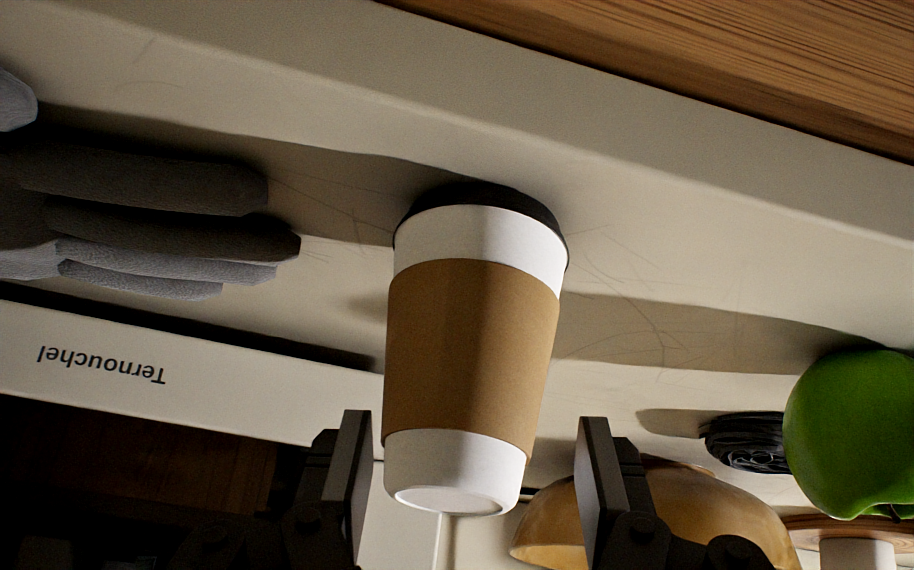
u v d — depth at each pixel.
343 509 0.172
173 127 0.263
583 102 0.259
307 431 0.413
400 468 0.238
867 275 0.302
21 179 0.267
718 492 0.554
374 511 0.408
